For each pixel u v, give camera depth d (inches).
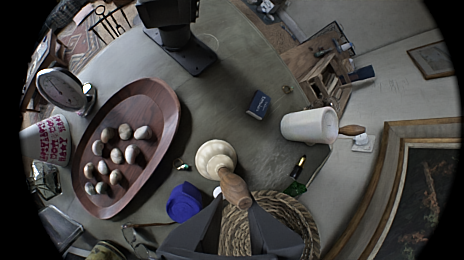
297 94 12.17
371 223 4.57
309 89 19.35
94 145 4.97
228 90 9.77
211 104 9.30
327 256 4.69
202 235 1.99
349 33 37.95
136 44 7.11
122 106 6.61
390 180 5.65
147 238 6.55
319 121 7.05
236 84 10.01
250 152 10.19
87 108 5.24
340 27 39.63
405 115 8.10
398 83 11.90
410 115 7.20
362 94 20.74
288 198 6.77
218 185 9.20
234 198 3.49
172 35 6.27
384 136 8.70
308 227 4.85
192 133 8.76
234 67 10.00
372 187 6.52
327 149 13.77
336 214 8.69
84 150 4.98
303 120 8.50
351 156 13.10
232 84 9.89
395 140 7.48
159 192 7.61
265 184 10.57
